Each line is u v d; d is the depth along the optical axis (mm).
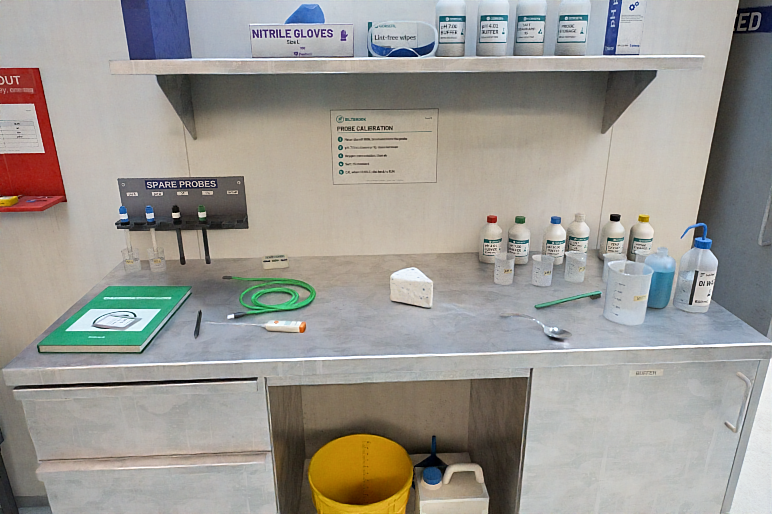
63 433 1166
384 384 1831
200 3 1412
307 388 1820
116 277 1510
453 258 1632
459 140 1567
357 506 1343
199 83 1478
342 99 1512
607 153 1603
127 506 1240
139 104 1488
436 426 1900
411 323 1243
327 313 1293
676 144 1605
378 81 1501
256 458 1194
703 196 1799
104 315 1246
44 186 1544
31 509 1910
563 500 1301
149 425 1170
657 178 1637
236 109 1506
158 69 1182
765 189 1584
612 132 1582
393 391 1842
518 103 1541
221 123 1517
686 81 1544
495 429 1510
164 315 1244
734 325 1223
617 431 1241
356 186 1597
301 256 1657
